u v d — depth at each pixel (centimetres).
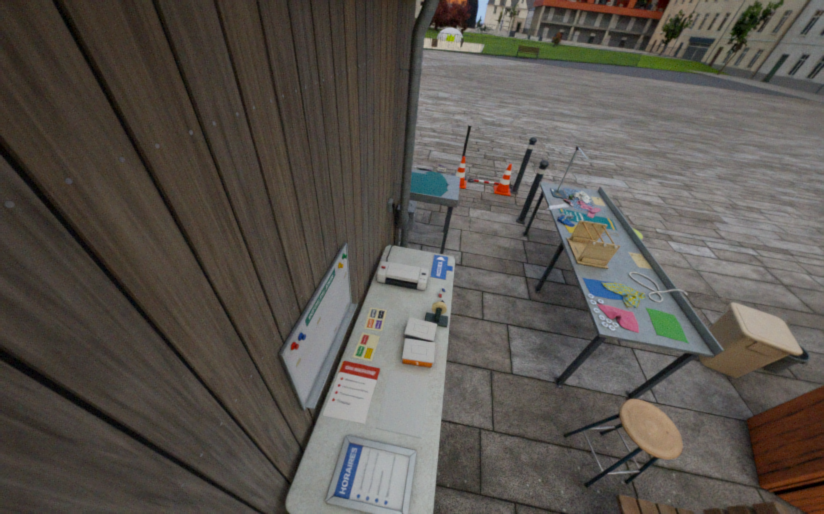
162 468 54.2
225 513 78.3
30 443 34.1
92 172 35.3
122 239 40.1
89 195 35.4
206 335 59.3
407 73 214.1
